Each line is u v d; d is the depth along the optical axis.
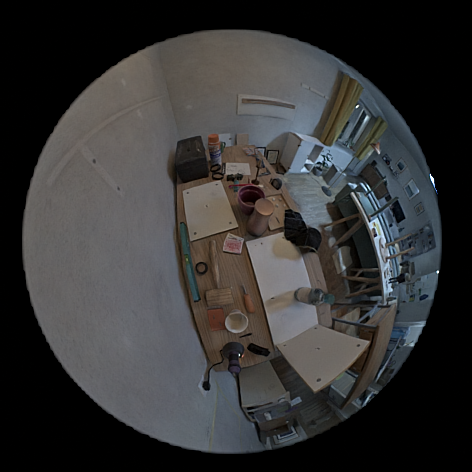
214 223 0.620
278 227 0.613
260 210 0.437
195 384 0.212
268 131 1.267
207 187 0.700
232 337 0.458
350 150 1.314
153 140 0.392
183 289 0.531
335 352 0.185
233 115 0.976
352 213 1.209
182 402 0.099
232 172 0.767
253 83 0.524
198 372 0.284
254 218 0.499
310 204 1.618
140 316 0.195
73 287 0.054
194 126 1.014
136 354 0.117
